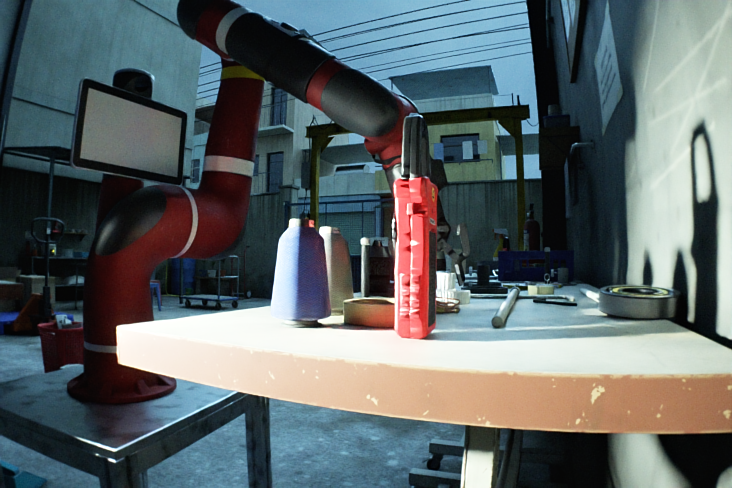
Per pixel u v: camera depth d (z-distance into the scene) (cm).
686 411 22.3
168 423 59.4
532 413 26.1
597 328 42.3
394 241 39.6
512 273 153.5
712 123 36.7
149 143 79.2
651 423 23.2
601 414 24.5
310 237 46.0
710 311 38.6
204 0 68.7
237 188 86.3
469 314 57.8
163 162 82.5
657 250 60.4
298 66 62.7
